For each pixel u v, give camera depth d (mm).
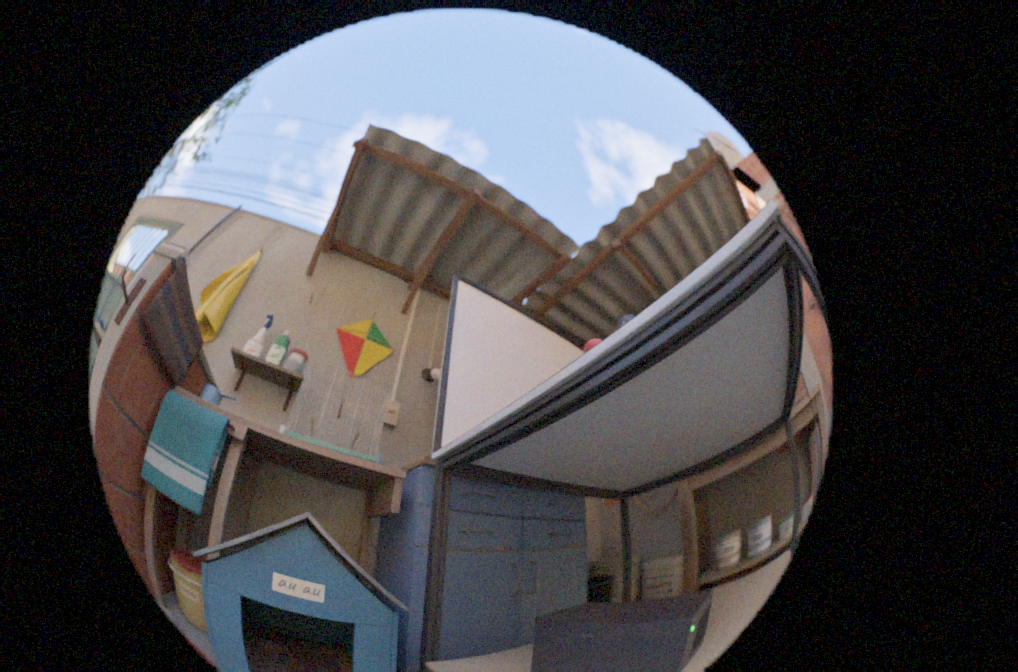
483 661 464
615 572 1312
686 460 808
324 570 433
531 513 1027
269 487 921
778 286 182
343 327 1448
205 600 234
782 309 208
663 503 1472
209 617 213
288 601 355
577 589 953
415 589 673
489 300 1340
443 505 706
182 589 307
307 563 422
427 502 836
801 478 486
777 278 173
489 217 1462
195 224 1071
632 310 1974
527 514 1015
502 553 878
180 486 399
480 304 1282
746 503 889
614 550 1649
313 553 440
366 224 1543
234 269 1166
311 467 896
